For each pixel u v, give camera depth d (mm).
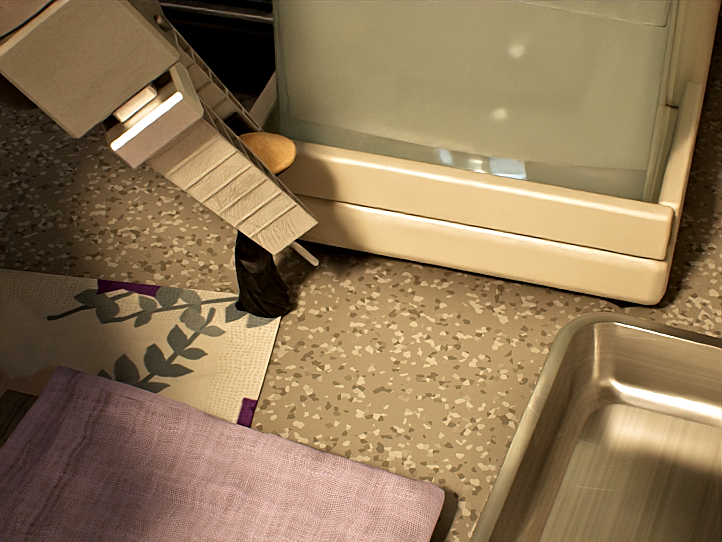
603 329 484
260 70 617
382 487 444
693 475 466
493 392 497
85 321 520
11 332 516
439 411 490
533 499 454
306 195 530
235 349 510
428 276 541
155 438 455
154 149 417
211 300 529
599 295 521
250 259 496
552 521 452
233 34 608
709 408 485
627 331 482
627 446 476
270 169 473
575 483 464
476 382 500
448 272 543
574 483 464
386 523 435
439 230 521
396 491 443
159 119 411
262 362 506
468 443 479
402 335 518
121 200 574
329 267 545
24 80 393
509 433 483
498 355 510
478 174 506
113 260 547
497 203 505
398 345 514
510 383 500
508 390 498
